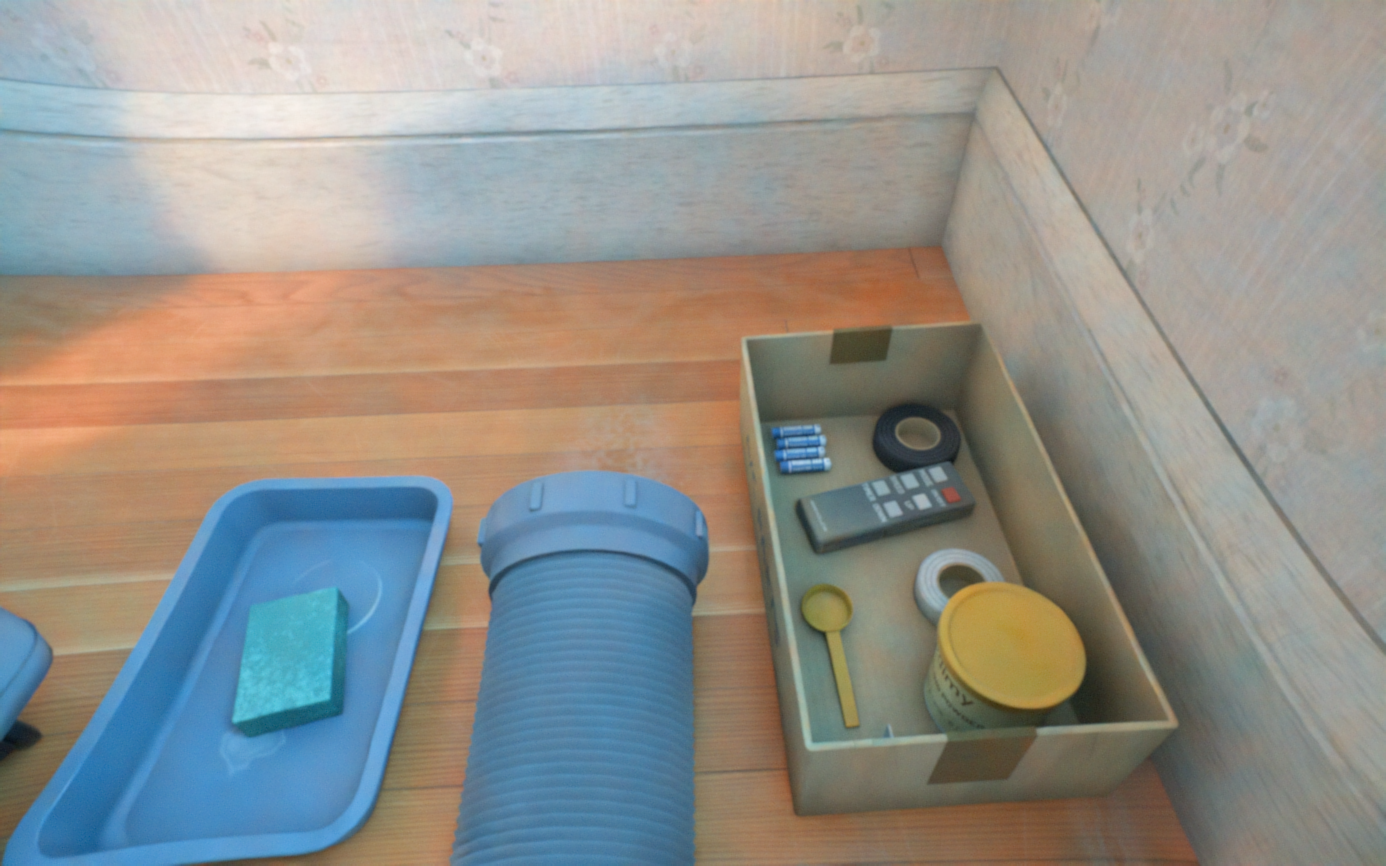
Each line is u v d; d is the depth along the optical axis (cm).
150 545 67.8
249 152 81.9
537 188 85.5
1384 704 38.4
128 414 77.9
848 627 60.3
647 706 45.9
